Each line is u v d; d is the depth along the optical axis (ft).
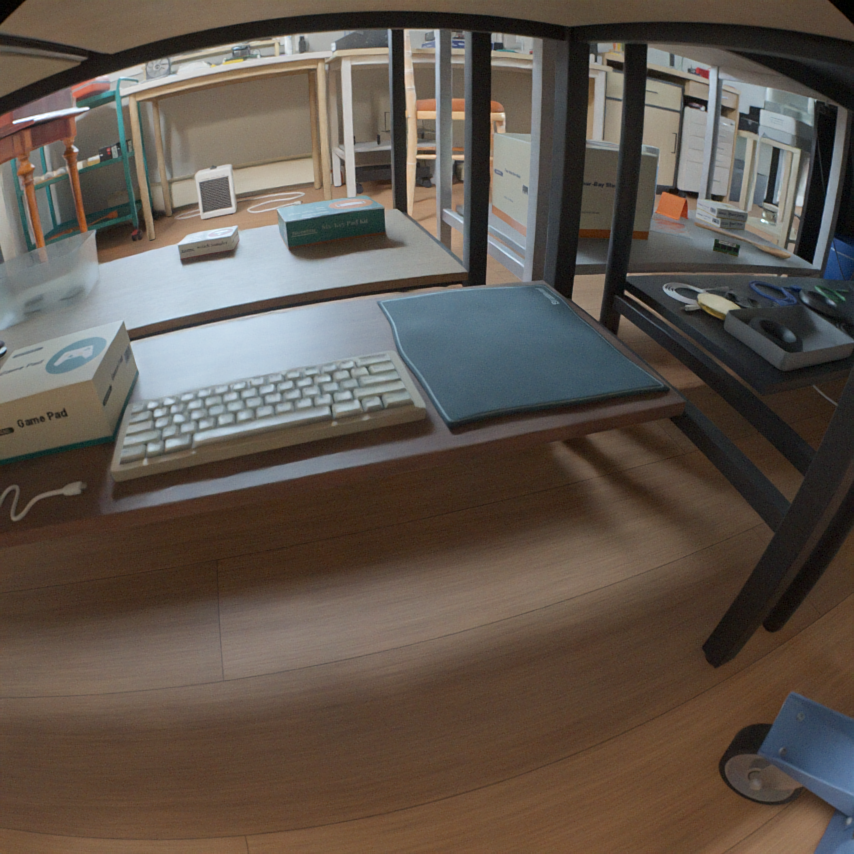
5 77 0.850
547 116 2.284
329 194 7.234
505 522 2.401
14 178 5.455
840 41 0.654
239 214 7.468
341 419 1.561
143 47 1.310
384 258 2.921
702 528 2.319
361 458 1.482
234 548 2.274
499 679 1.784
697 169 8.734
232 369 1.892
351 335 2.074
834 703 1.481
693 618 1.927
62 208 7.420
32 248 6.207
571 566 2.188
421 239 3.217
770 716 1.514
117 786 1.339
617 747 1.530
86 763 1.381
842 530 1.406
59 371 1.463
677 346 2.204
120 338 1.704
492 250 3.345
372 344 2.009
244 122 7.774
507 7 1.299
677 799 1.336
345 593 2.098
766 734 1.204
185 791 1.378
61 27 0.659
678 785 1.377
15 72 0.854
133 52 1.307
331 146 8.565
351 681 1.782
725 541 2.244
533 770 1.494
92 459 1.485
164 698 1.661
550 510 2.454
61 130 4.016
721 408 3.123
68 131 4.153
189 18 1.024
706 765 1.416
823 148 3.642
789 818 1.161
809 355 1.893
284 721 1.640
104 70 1.305
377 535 2.348
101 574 2.105
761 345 1.970
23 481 1.394
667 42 1.259
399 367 1.792
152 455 1.430
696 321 2.246
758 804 1.244
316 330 2.120
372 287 2.640
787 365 1.871
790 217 4.381
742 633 1.538
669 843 1.210
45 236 6.769
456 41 6.194
